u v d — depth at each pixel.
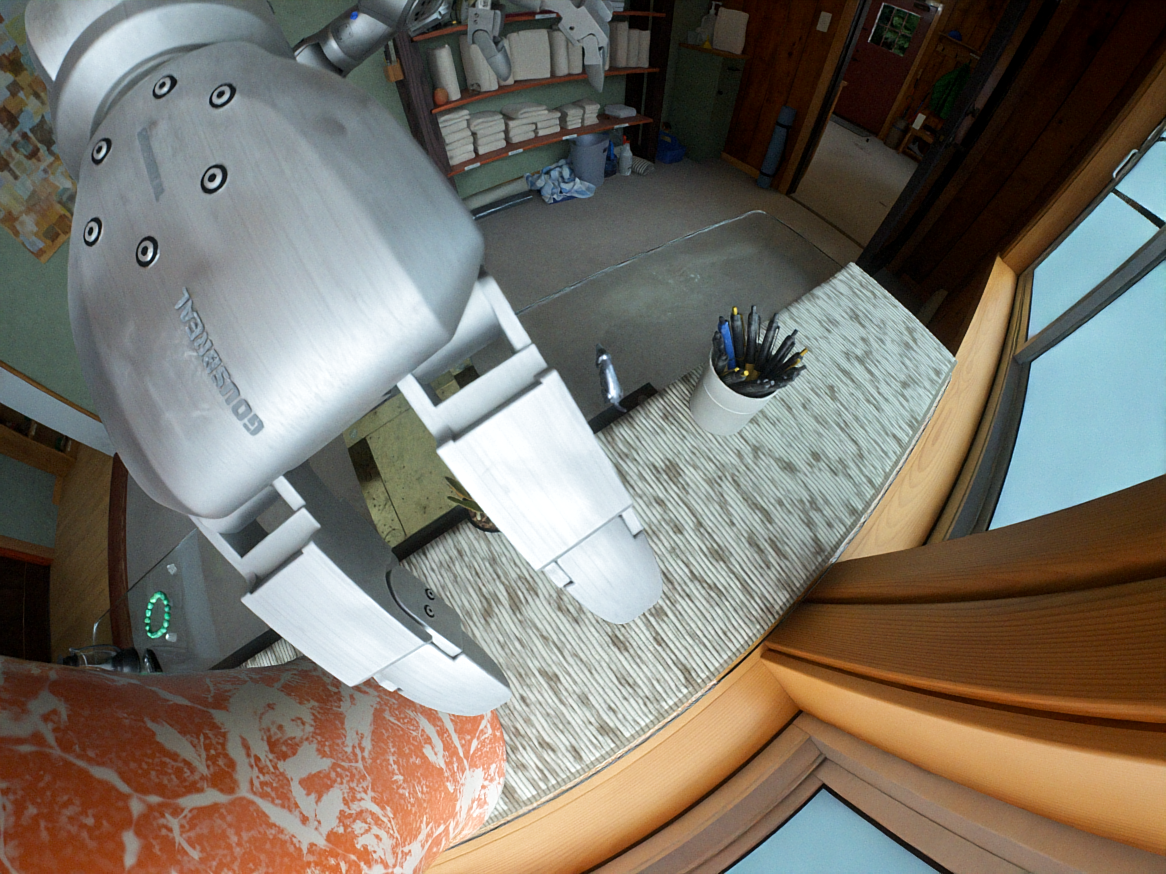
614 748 0.250
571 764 0.244
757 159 2.032
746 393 0.309
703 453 0.375
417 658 0.069
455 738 0.206
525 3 0.146
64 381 0.755
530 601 0.312
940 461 0.411
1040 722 0.054
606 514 0.071
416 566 0.324
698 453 0.375
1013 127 0.656
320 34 0.204
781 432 0.385
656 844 0.220
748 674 0.312
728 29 1.344
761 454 0.374
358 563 0.061
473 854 0.222
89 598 0.797
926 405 0.402
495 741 0.238
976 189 0.990
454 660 0.074
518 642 0.295
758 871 0.159
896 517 0.379
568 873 0.215
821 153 2.578
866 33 2.331
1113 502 0.074
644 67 1.483
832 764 0.223
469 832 0.190
